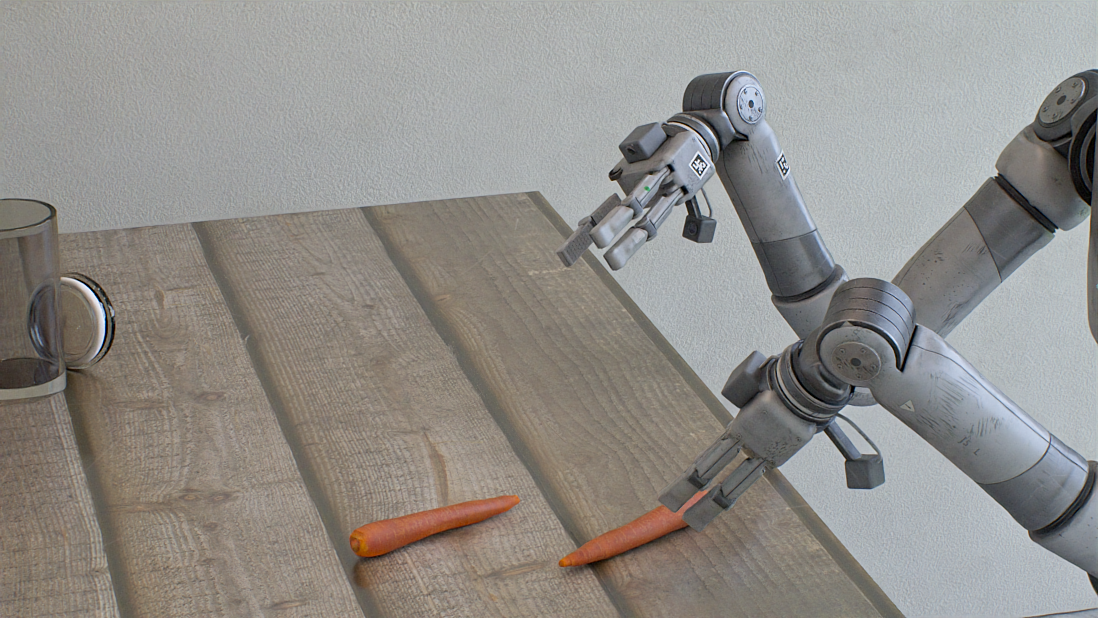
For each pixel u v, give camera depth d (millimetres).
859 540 3666
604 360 2658
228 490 2370
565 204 3385
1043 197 2646
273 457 2438
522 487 2371
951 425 2012
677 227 3434
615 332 2732
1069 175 2604
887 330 1983
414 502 2342
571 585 2186
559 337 2720
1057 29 3472
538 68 3312
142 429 2503
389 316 2782
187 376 2628
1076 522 2032
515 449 2451
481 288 2860
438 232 3037
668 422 2507
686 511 2163
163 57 3190
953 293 2682
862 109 3442
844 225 3493
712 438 2471
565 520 2305
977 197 2691
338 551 2250
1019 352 3626
